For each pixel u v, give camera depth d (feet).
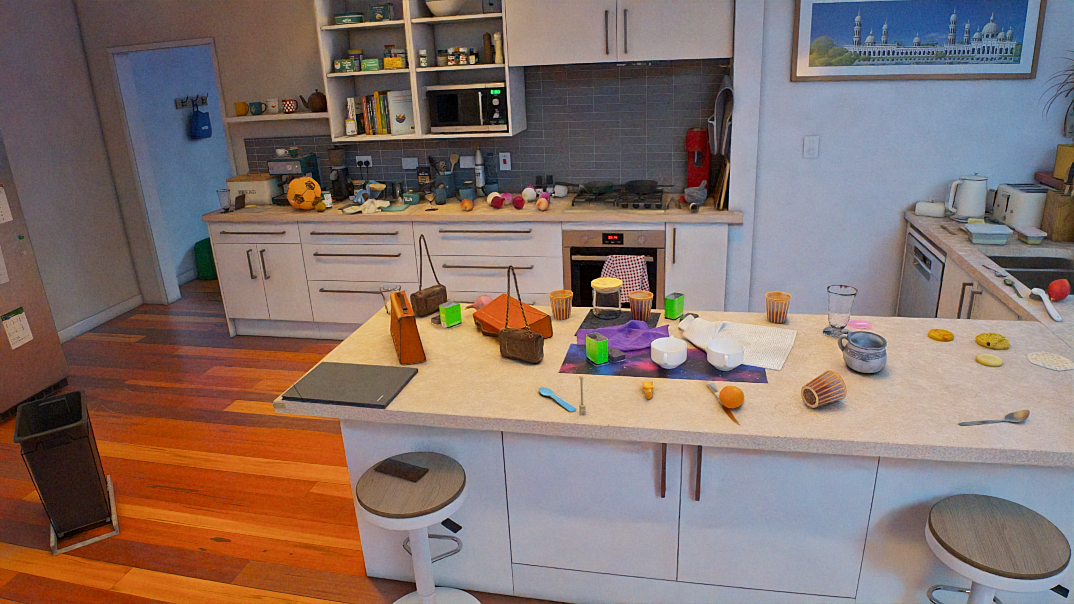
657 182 14.033
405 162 15.569
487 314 7.774
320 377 6.767
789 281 13.137
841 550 6.765
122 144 17.137
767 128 12.277
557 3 12.513
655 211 12.921
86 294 16.870
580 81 14.145
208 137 20.658
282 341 15.629
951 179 11.866
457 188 15.541
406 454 7.273
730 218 12.462
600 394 6.245
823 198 12.474
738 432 5.510
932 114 11.582
